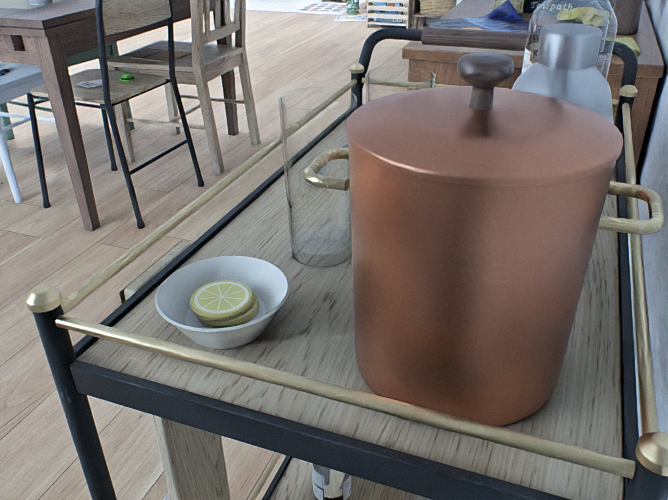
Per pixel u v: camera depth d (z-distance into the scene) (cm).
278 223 64.6
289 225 64.2
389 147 33.0
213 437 72.1
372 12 543.1
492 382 37.2
